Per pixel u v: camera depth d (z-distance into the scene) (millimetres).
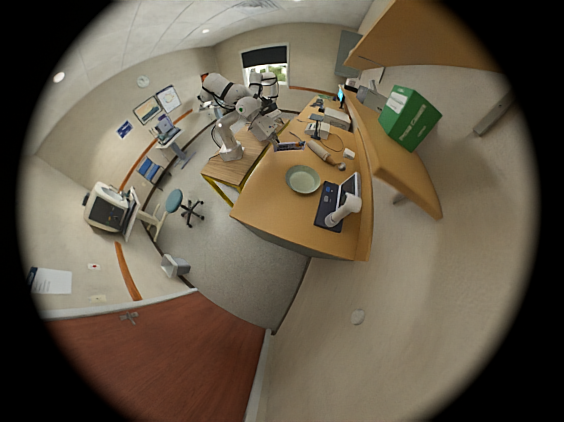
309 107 1285
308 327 379
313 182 502
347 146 647
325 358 130
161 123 900
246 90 300
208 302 878
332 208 431
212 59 1012
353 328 161
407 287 98
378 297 165
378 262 242
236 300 979
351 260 380
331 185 475
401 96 65
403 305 79
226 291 1022
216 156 701
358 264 345
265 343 548
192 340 270
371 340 81
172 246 1222
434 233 80
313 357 168
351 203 239
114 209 369
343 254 382
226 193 1559
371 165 123
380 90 261
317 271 758
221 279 1084
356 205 236
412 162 115
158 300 389
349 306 251
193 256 1185
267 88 2051
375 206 366
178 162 2029
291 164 567
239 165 644
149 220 1155
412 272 105
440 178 72
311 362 148
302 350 251
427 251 86
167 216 1435
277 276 1113
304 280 953
